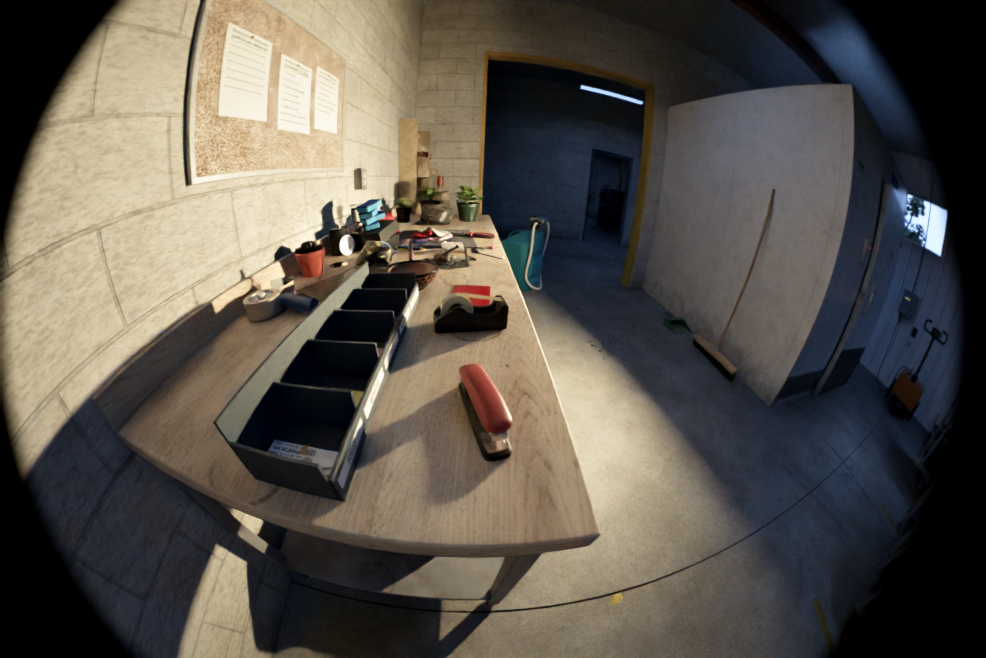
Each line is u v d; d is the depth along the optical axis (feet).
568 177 18.150
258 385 0.879
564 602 2.140
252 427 0.812
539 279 10.753
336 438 1.020
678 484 3.432
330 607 1.852
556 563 2.619
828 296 3.117
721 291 6.704
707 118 5.870
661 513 3.044
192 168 1.152
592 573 2.437
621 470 3.841
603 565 2.514
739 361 5.889
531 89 15.053
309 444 0.968
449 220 5.795
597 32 6.405
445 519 0.794
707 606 1.588
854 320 3.227
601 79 12.718
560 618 1.961
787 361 4.190
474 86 7.756
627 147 16.823
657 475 3.659
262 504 0.702
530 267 9.890
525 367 1.572
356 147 4.197
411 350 1.673
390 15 3.841
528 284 10.067
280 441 0.907
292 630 1.428
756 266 5.234
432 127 8.470
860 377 4.820
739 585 1.640
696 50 6.071
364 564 2.043
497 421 0.971
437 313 1.947
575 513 0.811
